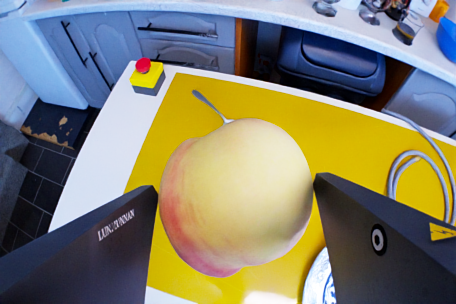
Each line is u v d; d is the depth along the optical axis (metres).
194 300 0.379
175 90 0.585
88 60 0.971
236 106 0.564
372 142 0.529
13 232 1.118
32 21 0.817
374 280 0.052
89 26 0.779
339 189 0.079
